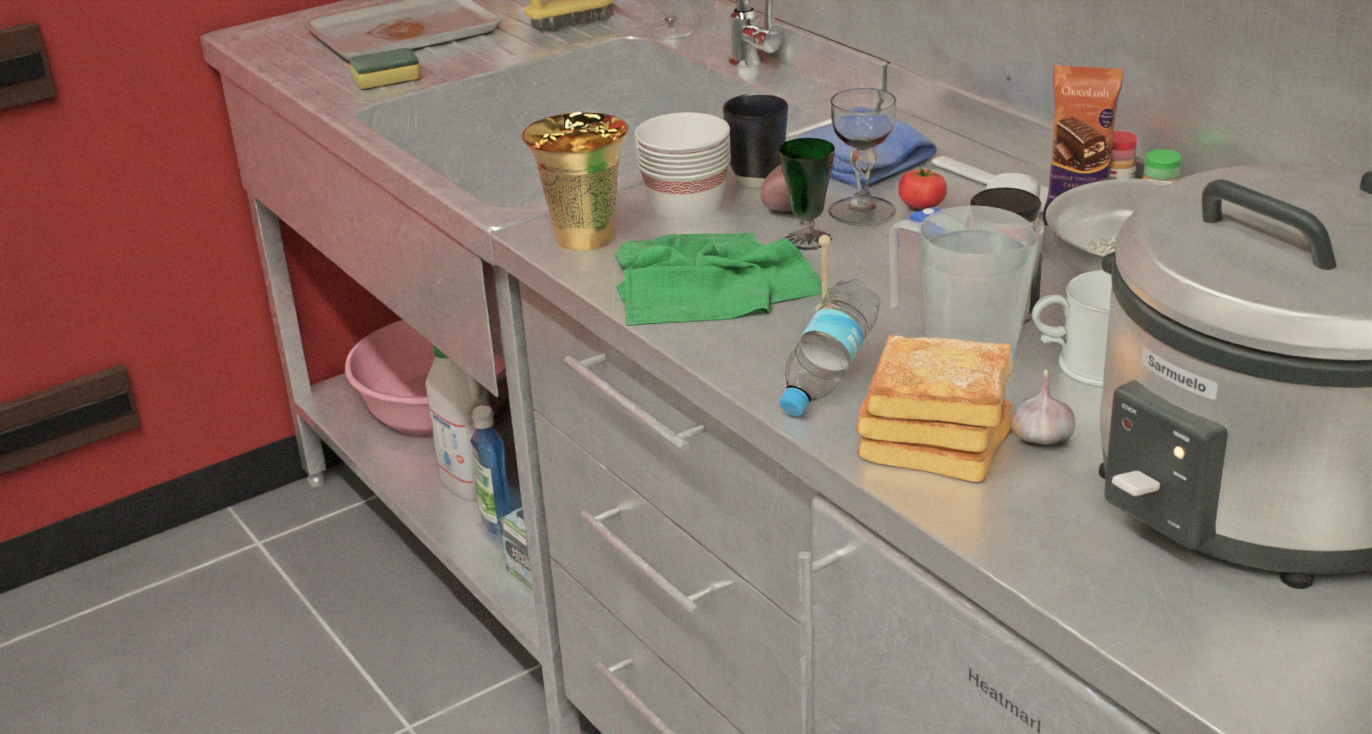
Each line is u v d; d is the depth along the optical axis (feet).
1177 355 4.282
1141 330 4.393
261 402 10.079
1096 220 6.068
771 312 5.891
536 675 8.713
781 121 6.686
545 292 6.317
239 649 9.017
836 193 6.750
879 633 5.112
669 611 6.564
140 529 9.921
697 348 5.691
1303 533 4.308
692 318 5.868
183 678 8.829
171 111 9.034
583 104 8.597
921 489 4.891
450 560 8.552
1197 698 4.058
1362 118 5.533
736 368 5.559
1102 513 4.744
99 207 9.010
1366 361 4.063
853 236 6.395
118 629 9.220
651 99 8.670
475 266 6.870
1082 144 6.164
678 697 6.764
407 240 7.422
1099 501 4.796
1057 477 4.912
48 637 9.188
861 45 7.623
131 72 8.822
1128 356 4.483
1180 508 4.368
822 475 5.074
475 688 8.647
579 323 6.387
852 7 7.587
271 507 10.194
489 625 9.094
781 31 8.027
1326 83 5.605
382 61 8.156
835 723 5.535
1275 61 5.748
